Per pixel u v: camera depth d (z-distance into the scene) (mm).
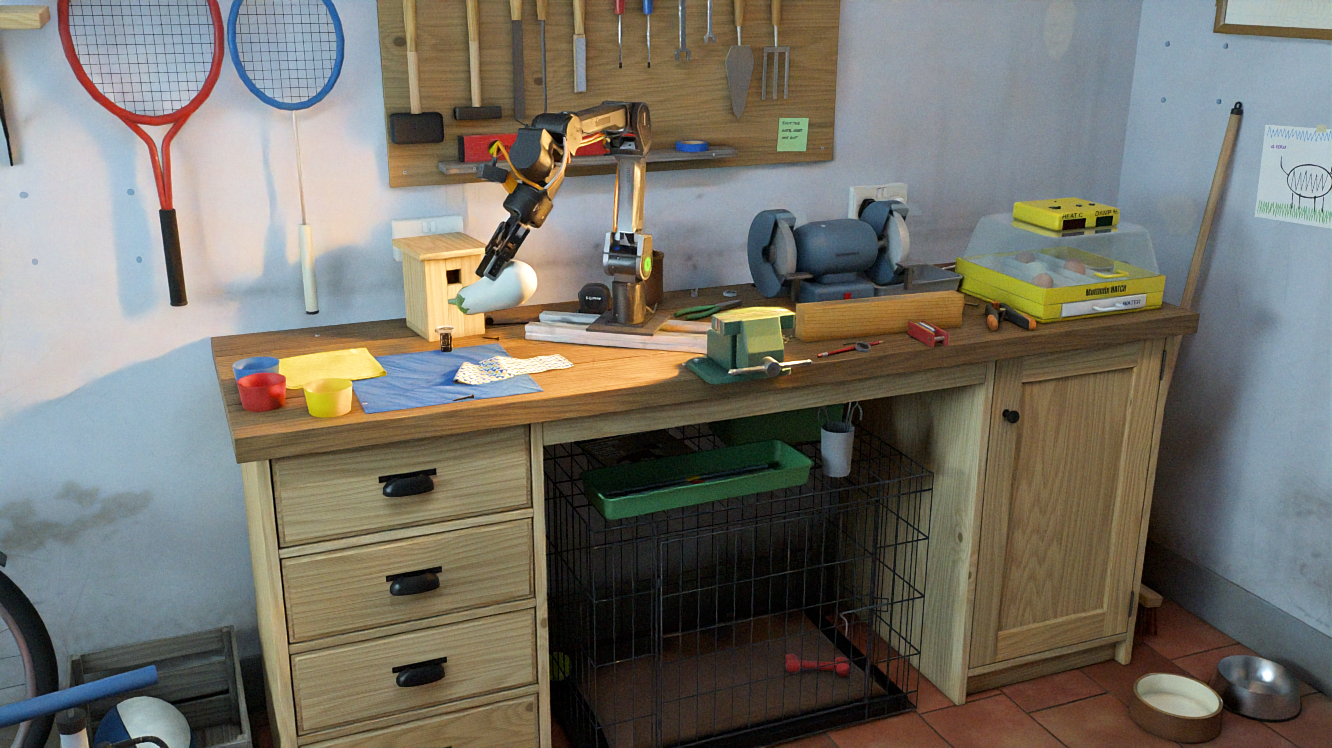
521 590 2333
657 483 2550
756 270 2759
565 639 3078
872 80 2963
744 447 2658
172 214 2415
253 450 2028
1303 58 2776
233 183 2486
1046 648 2908
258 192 2508
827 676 2850
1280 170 2862
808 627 3067
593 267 2834
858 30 2909
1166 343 2769
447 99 2577
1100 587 2927
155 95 2388
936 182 3116
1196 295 3135
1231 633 3146
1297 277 2857
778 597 3292
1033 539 2802
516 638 2359
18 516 2519
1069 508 2816
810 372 2393
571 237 2792
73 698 1840
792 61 2847
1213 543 3183
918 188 3102
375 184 2592
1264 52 2869
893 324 2570
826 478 3252
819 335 2523
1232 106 2969
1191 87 3076
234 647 2628
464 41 2556
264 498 2094
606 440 2787
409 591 2221
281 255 2562
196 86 2411
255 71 2443
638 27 2686
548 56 2631
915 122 3039
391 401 2173
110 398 2518
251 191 2503
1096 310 2692
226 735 2728
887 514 3037
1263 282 2946
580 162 2655
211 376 2580
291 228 2553
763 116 2860
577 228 2791
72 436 2514
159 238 2463
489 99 2610
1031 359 2637
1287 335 2900
